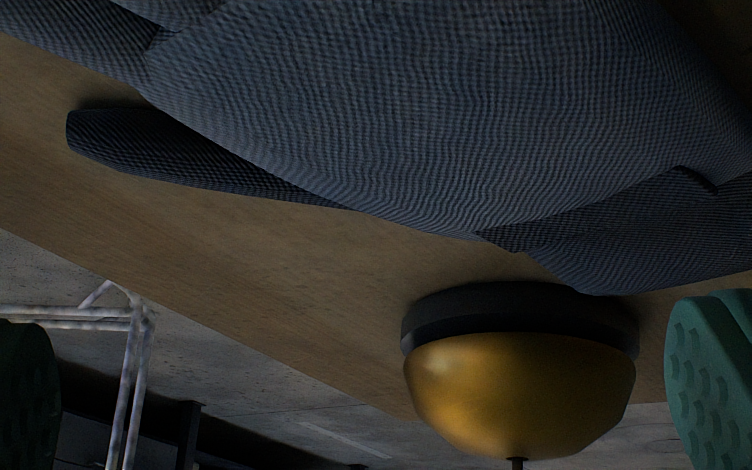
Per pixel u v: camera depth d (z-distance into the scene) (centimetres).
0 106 24.2
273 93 19.0
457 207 23.0
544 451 33.7
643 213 23.1
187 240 31.3
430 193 22.3
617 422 34.5
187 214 29.5
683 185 21.6
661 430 444.1
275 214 29.1
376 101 18.8
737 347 9.8
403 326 35.5
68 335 362.2
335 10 16.7
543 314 32.2
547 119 19.0
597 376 32.4
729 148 20.8
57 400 11.0
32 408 10.3
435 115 19.0
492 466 540.2
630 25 17.1
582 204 22.8
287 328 38.8
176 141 23.1
